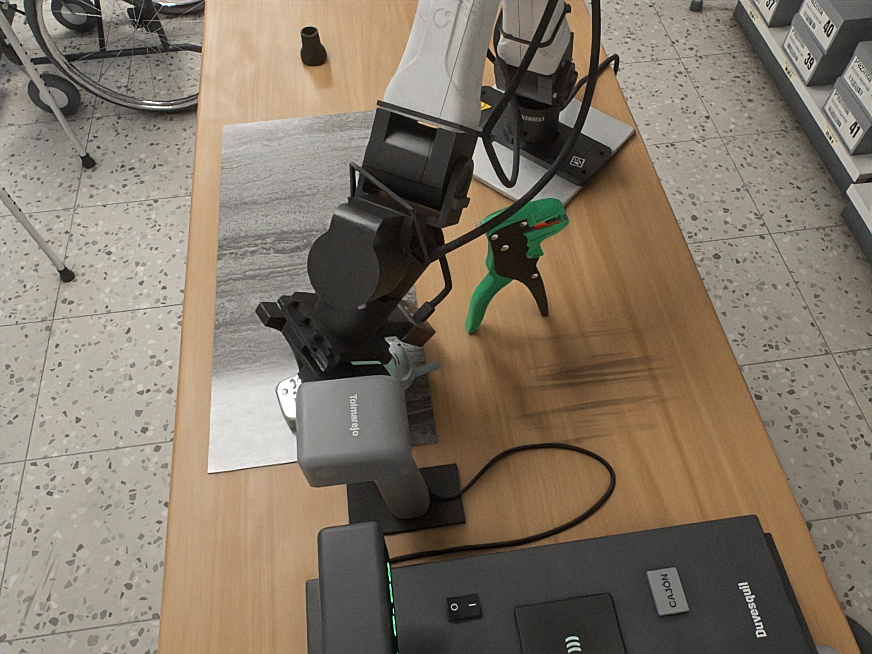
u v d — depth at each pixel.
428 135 0.519
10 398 1.715
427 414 0.672
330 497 0.630
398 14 1.022
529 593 0.489
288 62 0.965
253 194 0.830
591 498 0.627
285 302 0.578
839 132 1.990
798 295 1.857
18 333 1.818
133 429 1.667
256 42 0.990
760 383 1.716
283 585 0.589
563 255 0.777
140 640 1.415
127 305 1.862
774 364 1.745
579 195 0.826
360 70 0.954
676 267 0.767
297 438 0.460
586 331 0.723
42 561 1.502
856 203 1.885
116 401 1.708
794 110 2.230
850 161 1.947
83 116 2.268
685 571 0.496
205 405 0.681
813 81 2.099
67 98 2.215
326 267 0.487
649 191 0.828
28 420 1.682
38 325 1.830
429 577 0.496
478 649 0.470
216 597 0.585
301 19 1.018
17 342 1.803
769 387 1.710
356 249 0.476
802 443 1.630
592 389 0.687
